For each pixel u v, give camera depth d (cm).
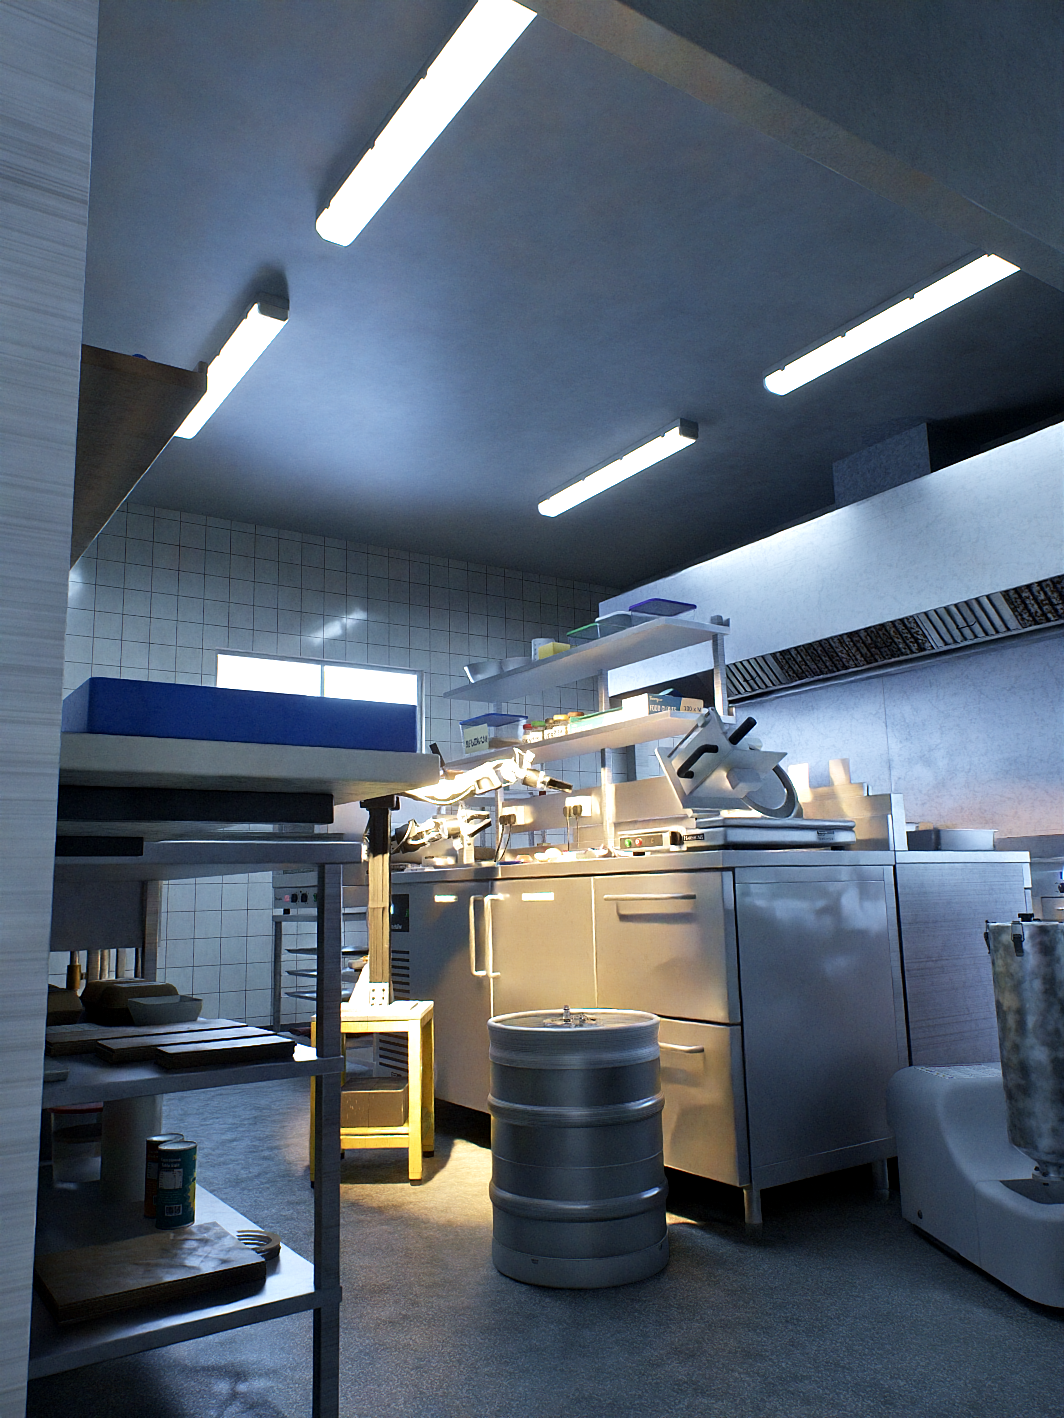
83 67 67.4
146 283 398.2
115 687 72.3
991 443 558.9
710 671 683.9
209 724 75.5
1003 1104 238.4
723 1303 210.0
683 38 191.4
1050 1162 210.8
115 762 70.8
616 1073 228.4
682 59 196.1
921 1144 243.4
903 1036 281.5
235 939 609.6
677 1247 243.6
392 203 355.9
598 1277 219.7
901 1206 253.5
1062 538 412.6
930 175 230.8
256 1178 313.5
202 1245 175.9
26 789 58.9
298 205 355.7
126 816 79.8
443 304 417.4
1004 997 217.7
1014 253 259.3
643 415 519.2
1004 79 256.5
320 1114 167.3
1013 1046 215.0
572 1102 225.7
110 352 78.0
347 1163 328.6
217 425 518.3
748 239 380.5
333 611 676.8
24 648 60.0
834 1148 260.9
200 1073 157.2
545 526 672.5
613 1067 228.4
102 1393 178.0
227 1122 394.2
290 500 618.0
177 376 80.6
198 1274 162.3
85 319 421.6
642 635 348.4
